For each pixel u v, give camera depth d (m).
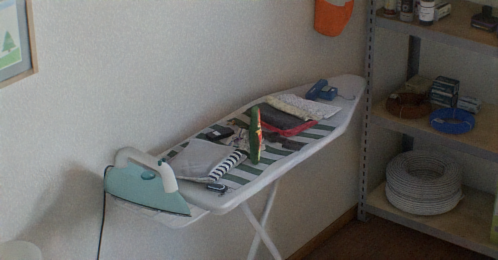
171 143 3.136
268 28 3.397
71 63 2.674
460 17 3.833
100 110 2.823
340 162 4.095
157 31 2.929
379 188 4.340
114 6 2.749
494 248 3.911
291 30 3.518
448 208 4.131
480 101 4.035
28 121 2.602
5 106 2.519
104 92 2.815
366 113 4.046
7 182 2.598
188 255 3.385
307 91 3.387
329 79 3.475
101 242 2.988
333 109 3.231
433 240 4.149
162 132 3.084
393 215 4.163
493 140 3.826
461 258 4.027
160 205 2.727
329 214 4.145
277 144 3.045
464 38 3.638
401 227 4.242
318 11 3.561
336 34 3.626
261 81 3.453
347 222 4.276
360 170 4.179
